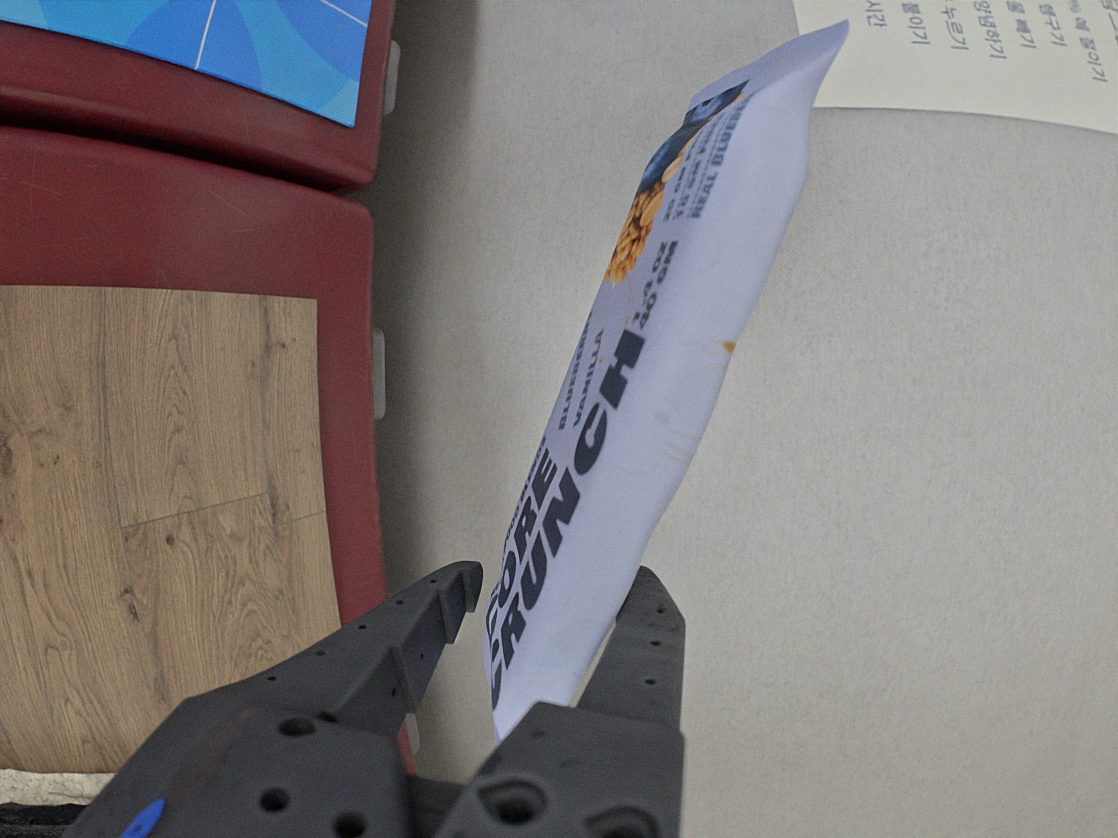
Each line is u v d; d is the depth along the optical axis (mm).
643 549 84
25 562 106
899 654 257
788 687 290
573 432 98
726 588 304
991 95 196
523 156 333
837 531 272
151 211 145
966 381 231
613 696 67
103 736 121
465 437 377
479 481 375
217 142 171
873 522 262
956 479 238
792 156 67
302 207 212
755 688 300
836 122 244
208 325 174
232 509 188
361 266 251
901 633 257
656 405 75
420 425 395
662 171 92
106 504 137
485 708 402
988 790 225
